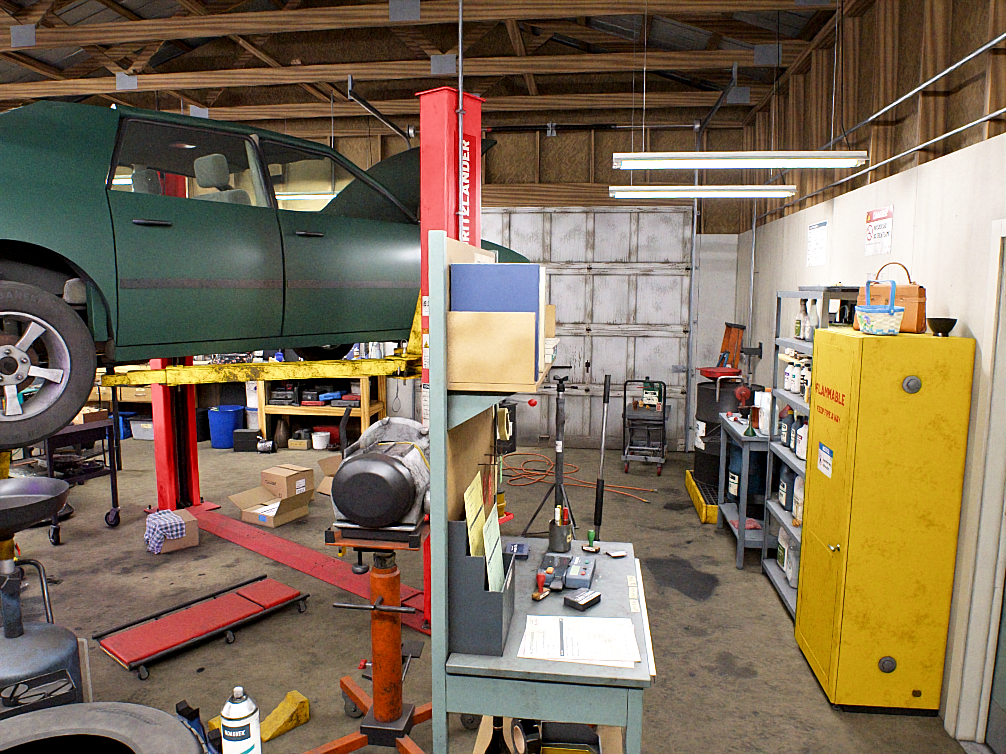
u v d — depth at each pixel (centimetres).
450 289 162.3
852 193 412.1
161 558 463.2
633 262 765.6
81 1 665.5
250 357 789.4
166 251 308.8
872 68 412.7
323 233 379.0
